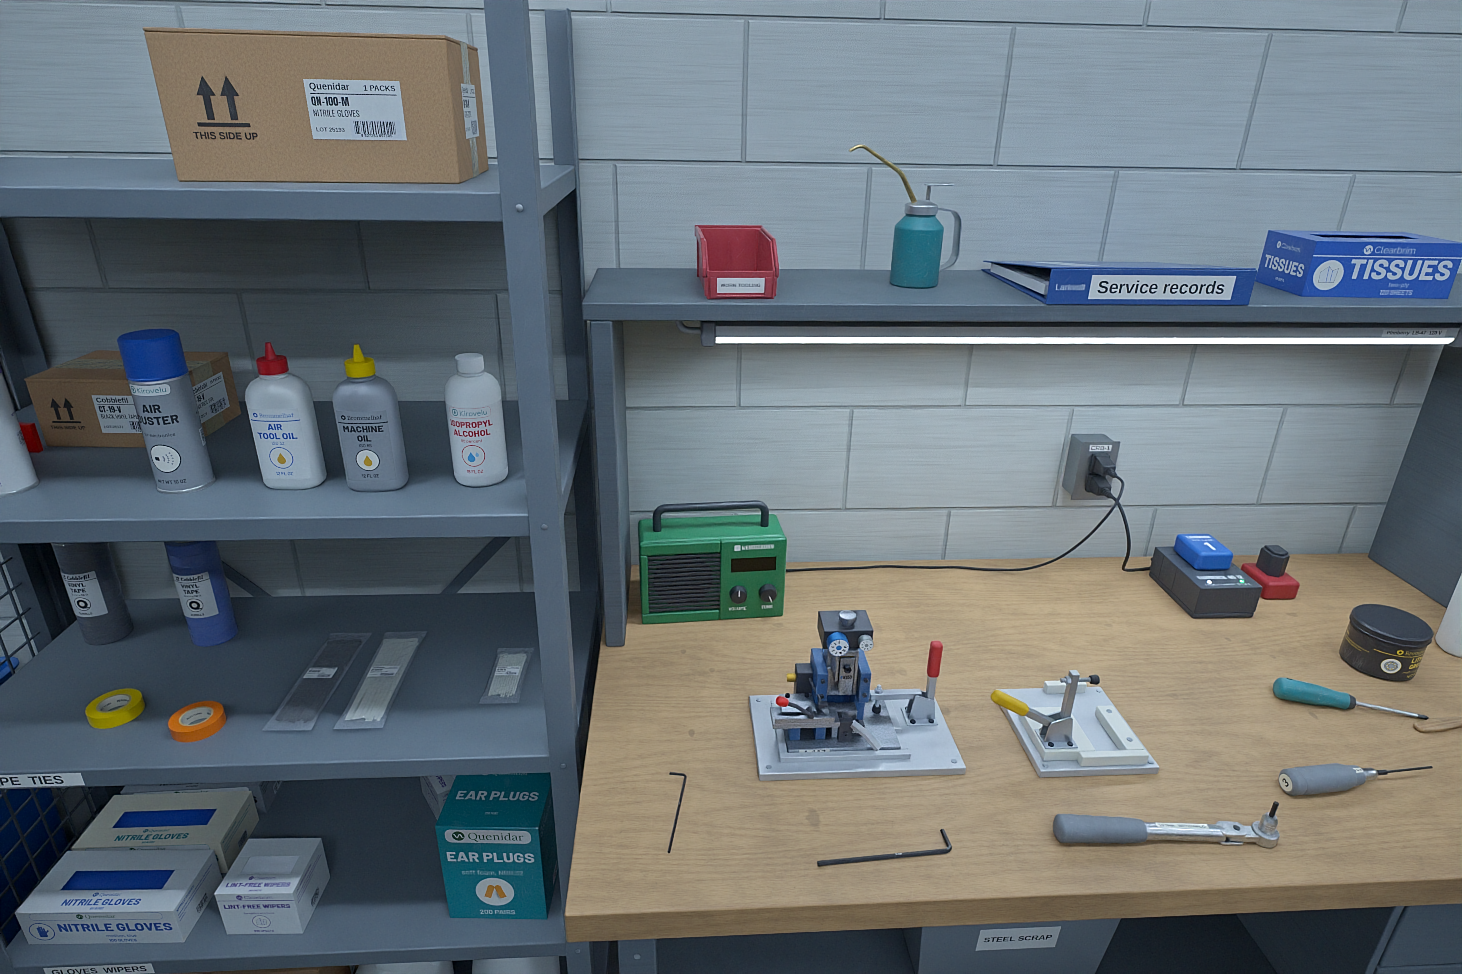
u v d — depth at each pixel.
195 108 0.920
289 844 1.420
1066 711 1.113
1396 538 1.615
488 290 1.401
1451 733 1.205
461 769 1.210
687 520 1.445
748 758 1.135
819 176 1.361
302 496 1.094
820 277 1.337
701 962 1.640
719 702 1.240
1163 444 1.591
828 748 1.120
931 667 1.158
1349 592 1.558
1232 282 1.182
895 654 1.357
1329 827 1.042
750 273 1.163
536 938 1.369
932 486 1.596
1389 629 1.301
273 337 1.410
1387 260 1.241
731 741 1.164
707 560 1.389
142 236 1.334
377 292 1.391
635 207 1.363
